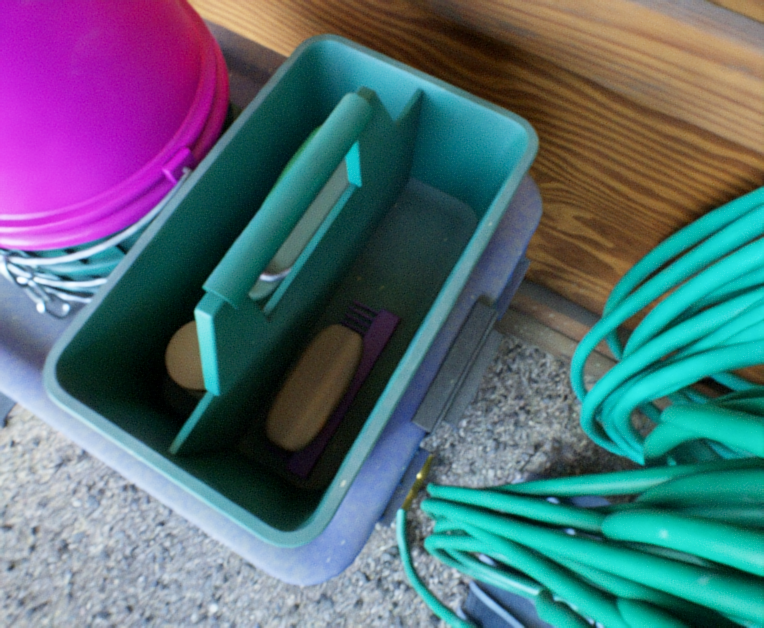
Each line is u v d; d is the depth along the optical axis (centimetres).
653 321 53.8
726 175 54.8
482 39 55.7
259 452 40.2
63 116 28.0
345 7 61.8
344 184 40.8
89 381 32.6
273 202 25.8
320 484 39.2
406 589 103.0
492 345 42.4
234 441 38.8
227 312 25.4
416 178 47.9
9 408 114.6
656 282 54.6
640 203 65.5
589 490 49.2
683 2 40.5
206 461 31.8
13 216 33.0
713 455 53.4
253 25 74.1
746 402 31.5
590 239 78.1
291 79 38.3
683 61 42.5
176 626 100.9
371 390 41.9
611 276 84.1
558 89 56.4
